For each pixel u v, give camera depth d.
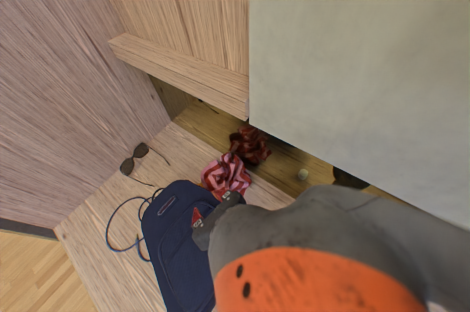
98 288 0.469
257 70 0.249
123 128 0.633
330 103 0.213
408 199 0.236
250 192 0.587
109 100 0.555
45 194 0.514
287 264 0.091
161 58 0.403
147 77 0.630
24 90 0.396
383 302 0.073
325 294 0.076
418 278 0.097
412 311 0.074
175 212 0.460
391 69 0.156
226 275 0.124
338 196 0.127
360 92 0.184
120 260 0.503
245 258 0.115
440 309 0.392
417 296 0.085
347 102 0.200
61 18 0.399
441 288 0.094
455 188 0.189
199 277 0.343
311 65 0.197
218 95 0.325
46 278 0.962
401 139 0.190
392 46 0.145
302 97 0.232
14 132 0.410
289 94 0.242
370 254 0.090
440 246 0.087
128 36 0.495
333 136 0.243
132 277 0.476
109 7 0.462
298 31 0.182
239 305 0.097
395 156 0.207
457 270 0.082
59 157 0.505
